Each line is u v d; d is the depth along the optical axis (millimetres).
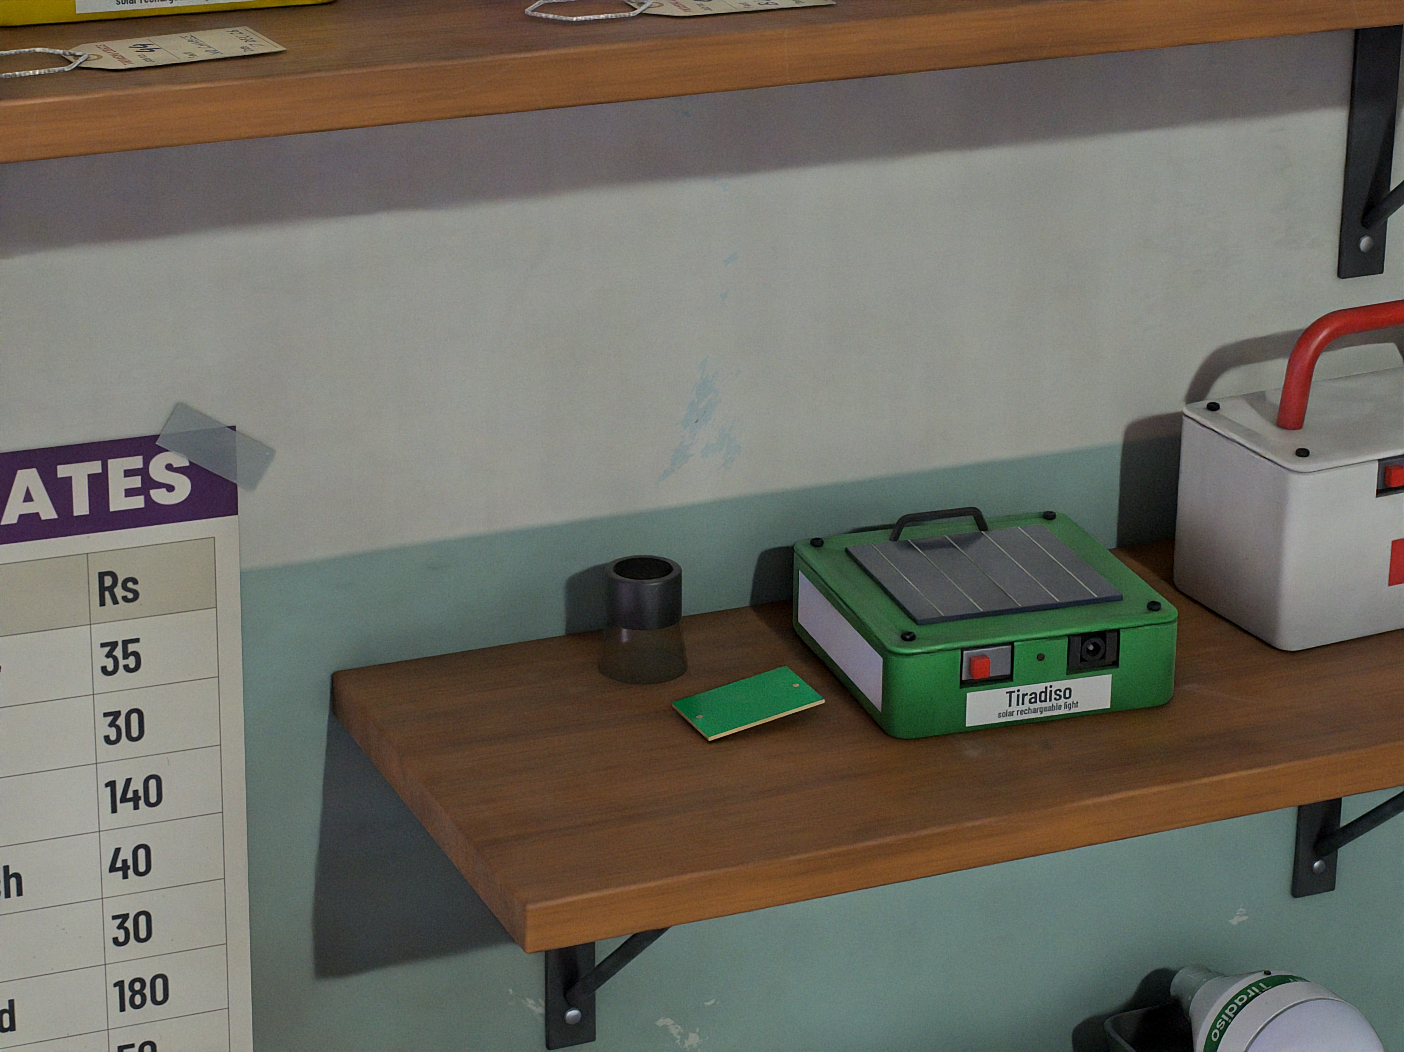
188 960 1434
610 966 1448
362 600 1411
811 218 1433
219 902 1431
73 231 1312
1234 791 1335
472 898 1478
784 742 1354
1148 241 1501
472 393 1399
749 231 1424
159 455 1355
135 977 1427
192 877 1422
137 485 1356
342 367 1374
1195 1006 1568
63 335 1325
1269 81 1498
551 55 1125
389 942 1469
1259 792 1340
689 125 1398
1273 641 1438
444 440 1402
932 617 1362
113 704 1383
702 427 1446
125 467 1351
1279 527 1422
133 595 1370
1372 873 1669
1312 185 1524
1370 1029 1511
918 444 1489
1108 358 1513
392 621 1419
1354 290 1552
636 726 1367
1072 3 1194
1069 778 1326
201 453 1362
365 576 1408
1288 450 1424
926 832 1285
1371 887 1672
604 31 1147
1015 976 1605
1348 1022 1503
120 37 1135
